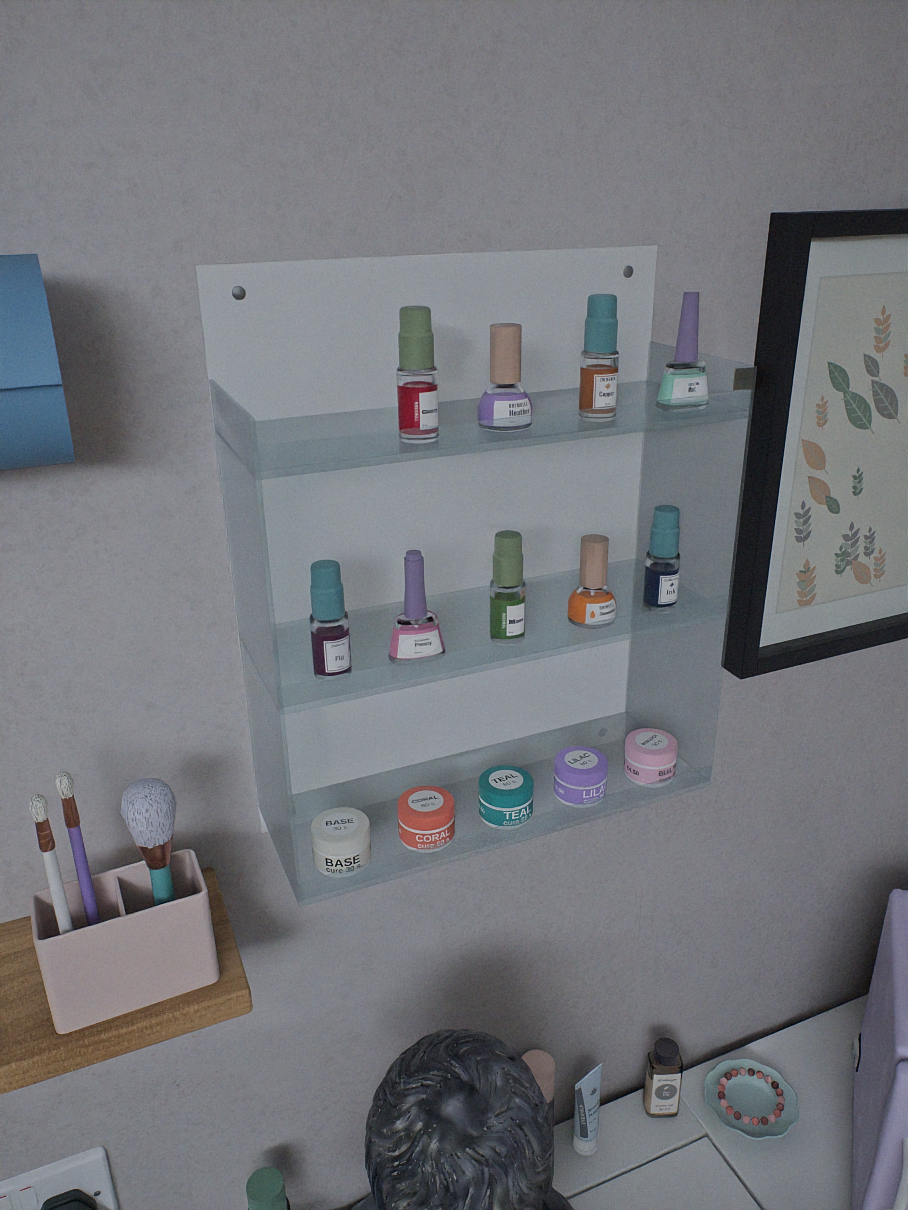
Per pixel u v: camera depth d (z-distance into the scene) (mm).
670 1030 1085
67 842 700
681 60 670
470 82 618
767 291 761
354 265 627
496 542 636
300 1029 858
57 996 592
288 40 568
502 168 647
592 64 646
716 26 671
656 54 661
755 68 695
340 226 618
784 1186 963
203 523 654
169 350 604
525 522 753
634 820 934
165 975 621
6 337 455
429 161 626
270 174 590
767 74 701
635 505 790
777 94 710
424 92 609
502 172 648
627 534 798
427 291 653
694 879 1004
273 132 582
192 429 628
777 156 729
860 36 720
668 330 746
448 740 801
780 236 738
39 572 622
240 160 581
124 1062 793
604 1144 1007
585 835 915
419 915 866
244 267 600
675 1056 999
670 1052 1002
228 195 585
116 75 539
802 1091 1063
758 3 678
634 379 745
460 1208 583
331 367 646
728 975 1091
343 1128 928
